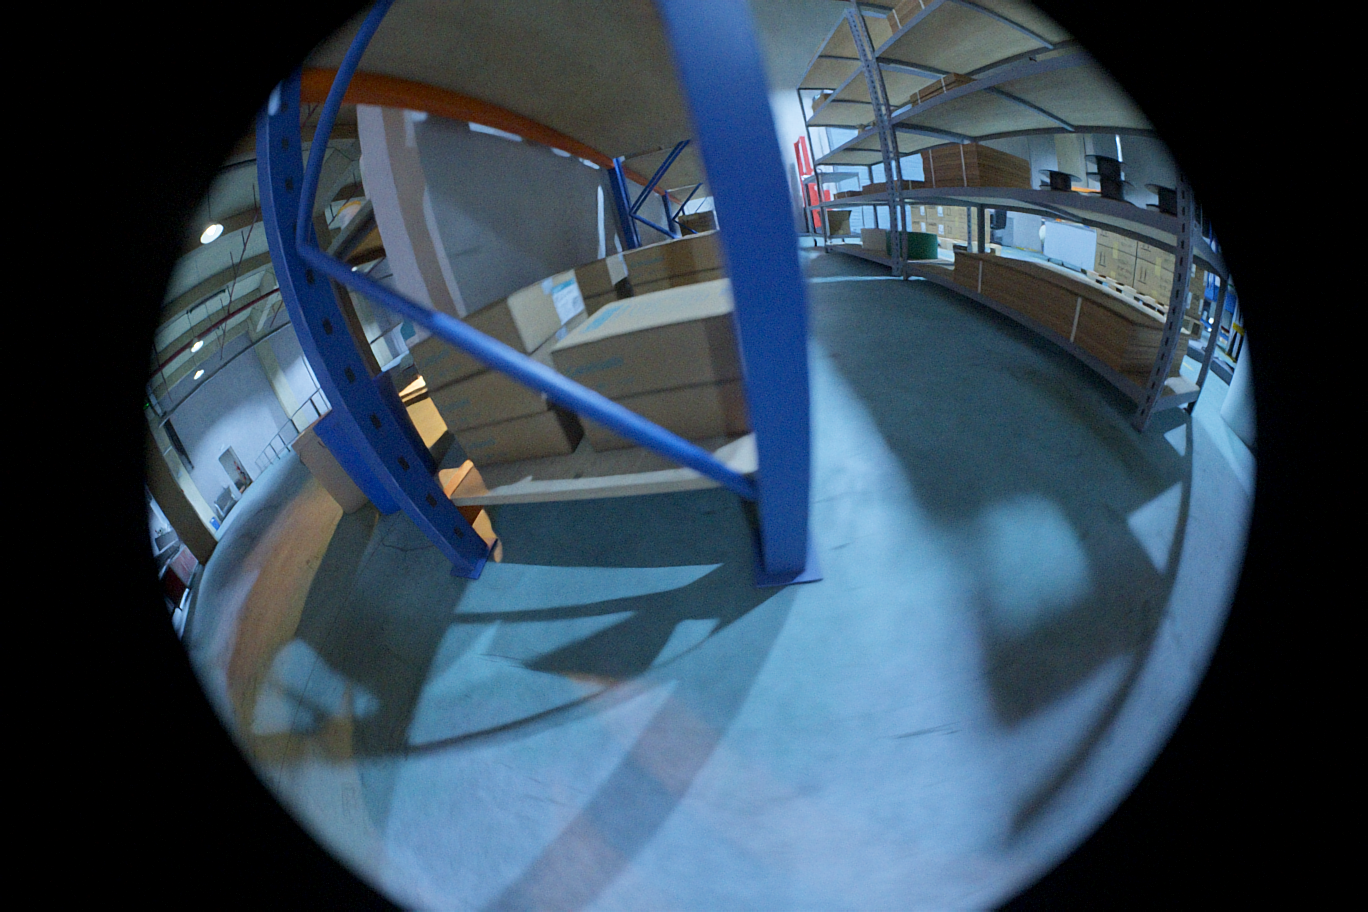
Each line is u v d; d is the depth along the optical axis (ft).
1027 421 1.488
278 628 0.966
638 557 1.427
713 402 1.261
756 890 0.292
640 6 0.710
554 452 1.488
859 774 0.553
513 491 1.343
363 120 0.696
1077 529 0.844
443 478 2.384
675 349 1.125
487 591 1.365
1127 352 0.990
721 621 1.111
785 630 1.029
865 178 15.423
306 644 0.933
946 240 9.008
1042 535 0.924
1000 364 2.085
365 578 1.496
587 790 0.620
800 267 0.567
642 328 1.086
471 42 0.538
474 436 1.454
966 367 2.143
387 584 1.442
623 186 4.850
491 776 0.615
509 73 1.036
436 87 0.772
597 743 0.769
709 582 1.260
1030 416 1.513
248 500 7.462
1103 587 0.583
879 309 3.566
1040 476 1.155
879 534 1.246
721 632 1.074
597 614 1.213
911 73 2.400
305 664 0.795
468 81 0.901
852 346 2.770
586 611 1.230
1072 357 1.937
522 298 1.142
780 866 0.355
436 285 1.728
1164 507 0.543
